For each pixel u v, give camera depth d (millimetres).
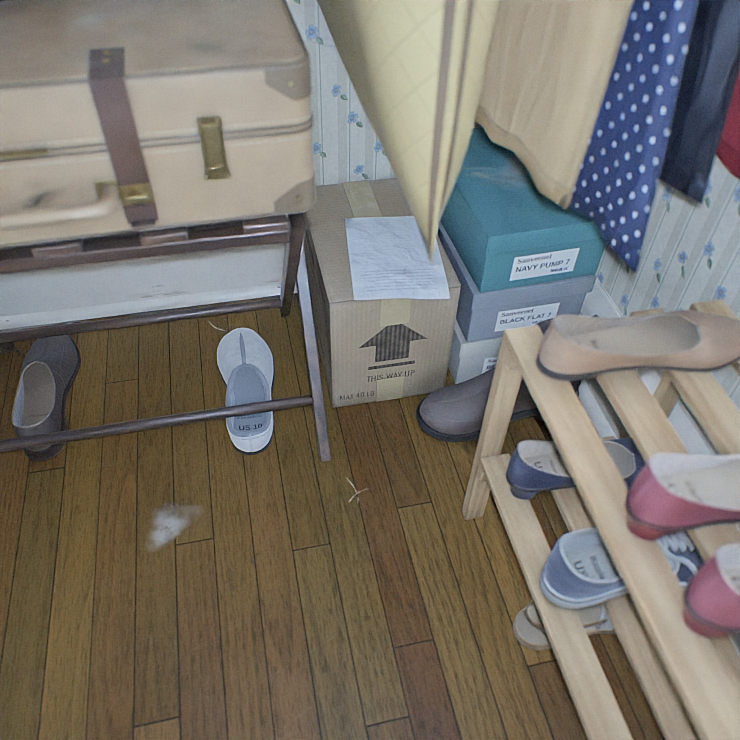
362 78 690
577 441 679
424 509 1080
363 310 1055
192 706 877
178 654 921
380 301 1049
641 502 566
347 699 887
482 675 912
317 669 912
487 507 1086
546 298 1134
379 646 934
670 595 573
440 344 1152
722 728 505
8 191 678
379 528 1056
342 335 1085
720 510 564
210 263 1336
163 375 1257
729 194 845
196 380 1251
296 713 875
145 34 690
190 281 1358
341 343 1098
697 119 639
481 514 1065
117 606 963
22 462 1122
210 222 758
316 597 979
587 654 766
